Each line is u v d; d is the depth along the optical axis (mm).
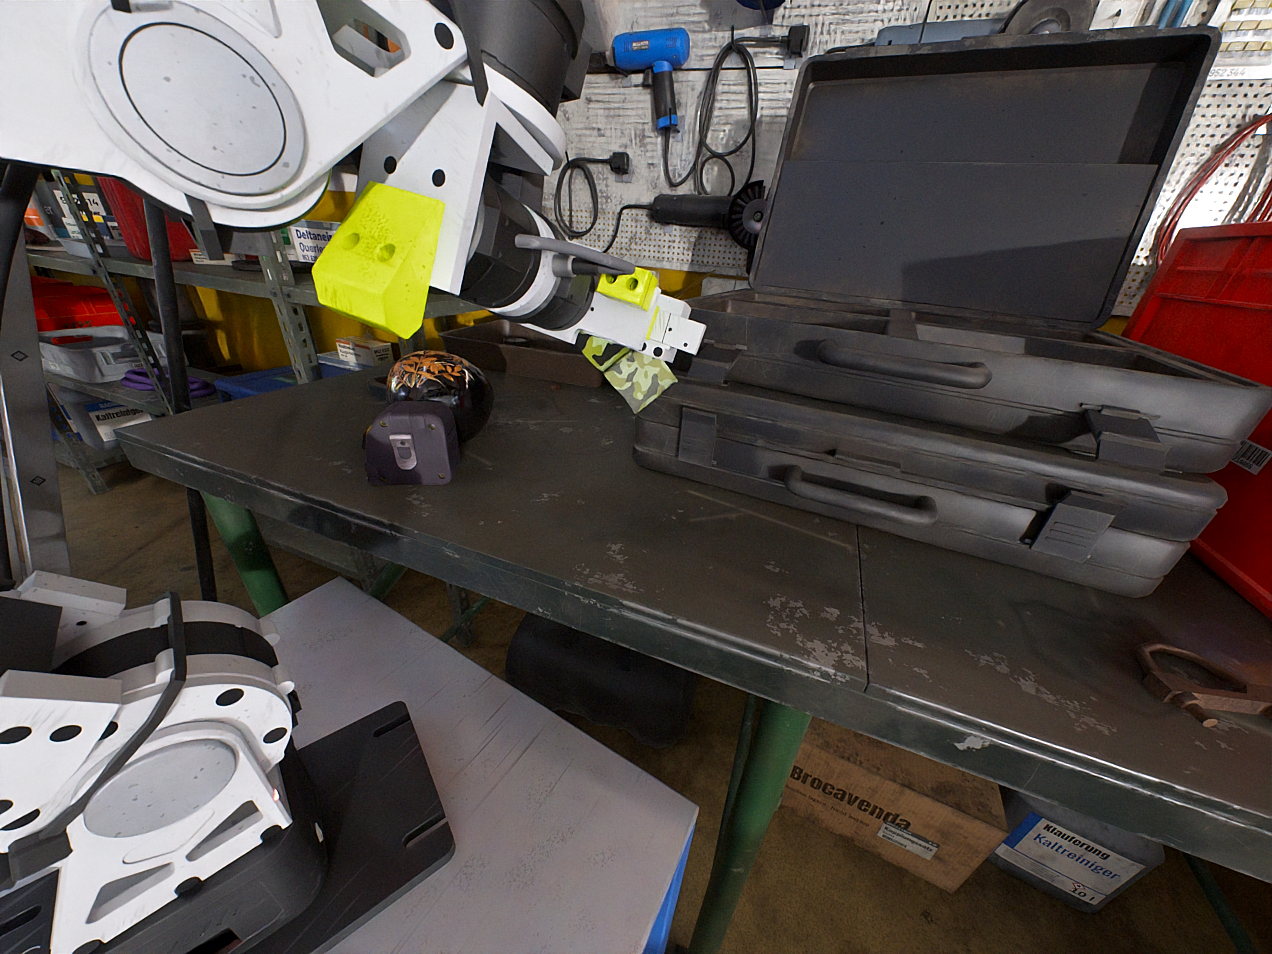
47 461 1013
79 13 103
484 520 433
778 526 462
